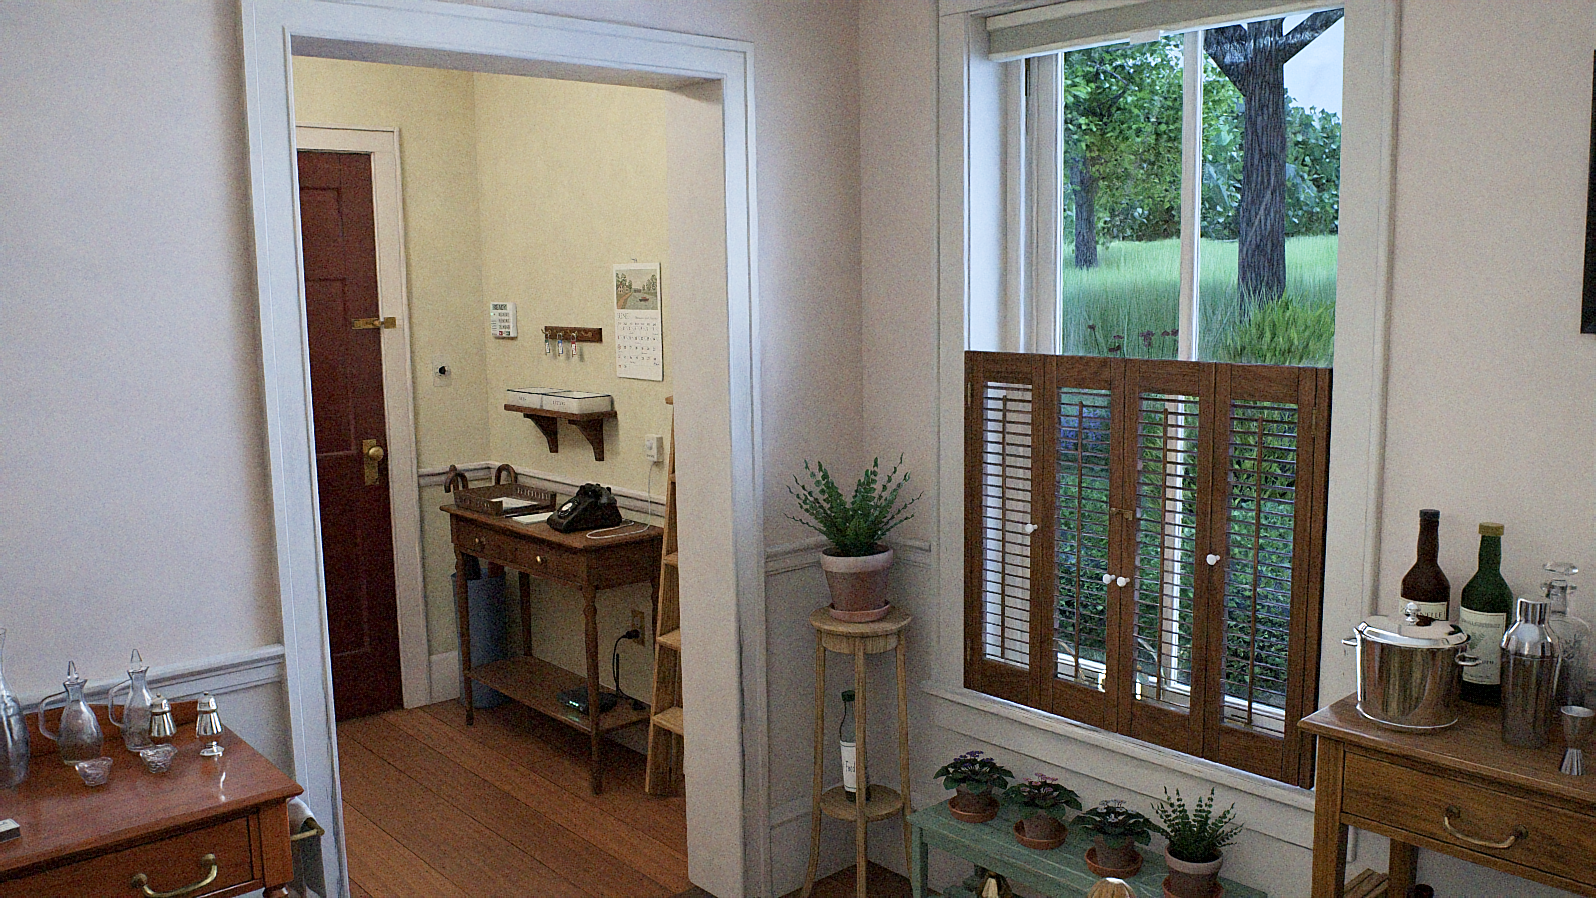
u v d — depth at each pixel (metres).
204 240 2.157
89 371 2.055
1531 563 2.093
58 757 2.002
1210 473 2.503
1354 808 1.970
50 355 2.014
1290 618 2.406
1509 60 2.035
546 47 2.545
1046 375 2.778
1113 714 2.737
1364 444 2.271
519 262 4.462
